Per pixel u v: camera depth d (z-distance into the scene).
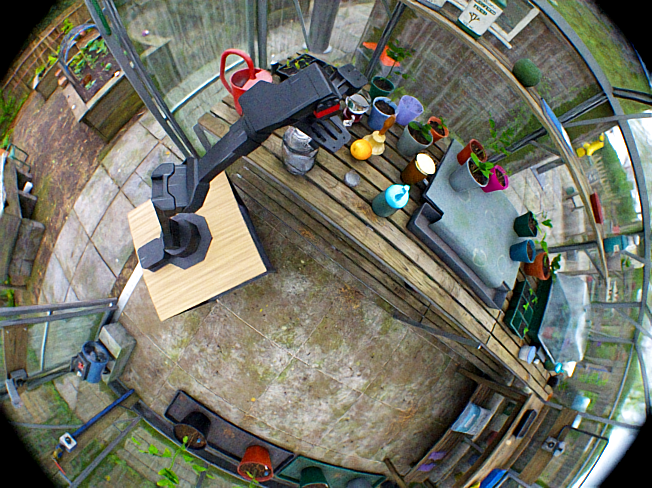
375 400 1.296
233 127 0.249
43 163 0.863
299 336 1.274
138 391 0.954
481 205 0.622
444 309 0.618
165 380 1.037
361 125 0.662
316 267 1.356
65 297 0.889
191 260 0.645
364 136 0.643
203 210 0.684
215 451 0.994
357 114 0.591
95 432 0.373
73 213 0.997
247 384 1.159
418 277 0.611
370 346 1.348
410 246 0.620
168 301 0.615
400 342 1.395
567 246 0.585
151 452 0.475
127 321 1.037
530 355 0.620
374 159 0.639
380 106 0.581
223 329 1.188
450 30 0.253
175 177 0.312
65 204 0.970
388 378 1.338
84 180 1.051
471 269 0.655
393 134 0.678
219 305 1.206
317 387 1.241
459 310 0.628
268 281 1.288
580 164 0.317
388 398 1.315
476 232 0.599
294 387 1.214
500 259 0.612
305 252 1.359
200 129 0.599
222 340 1.176
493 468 0.577
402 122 0.672
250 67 0.411
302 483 0.912
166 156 1.253
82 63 0.656
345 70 0.256
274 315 1.265
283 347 1.245
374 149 0.625
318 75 0.180
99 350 0.739
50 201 0.903
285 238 1.344
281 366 1.222
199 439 0.812
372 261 1.119
